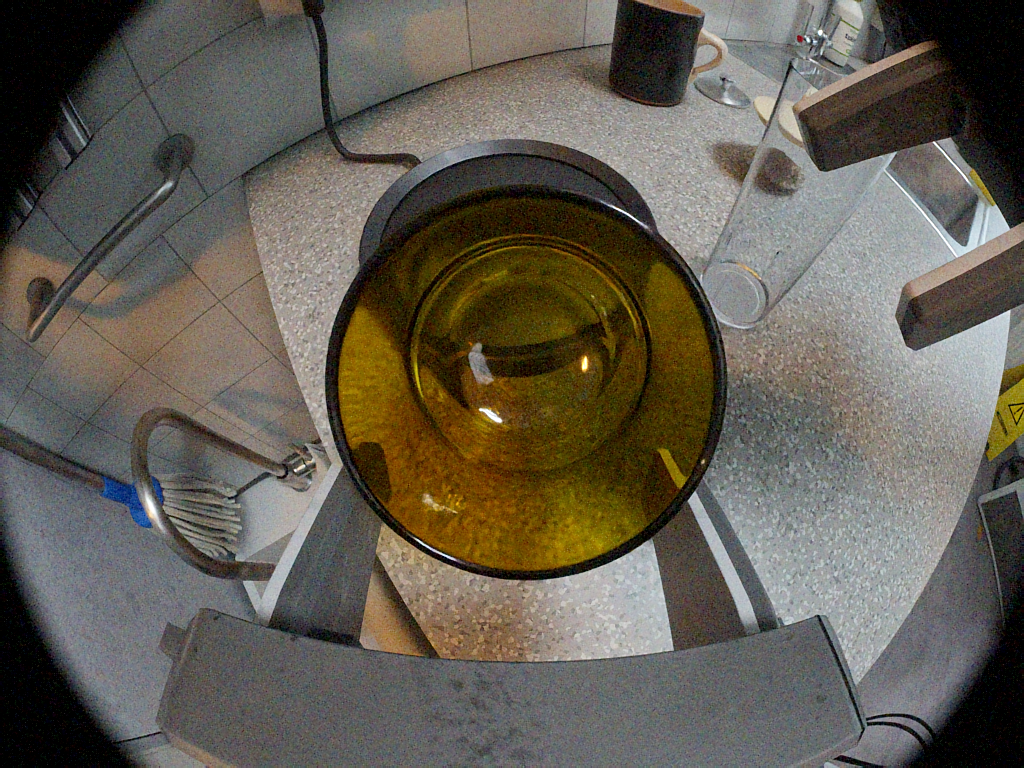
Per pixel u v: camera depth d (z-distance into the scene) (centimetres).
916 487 19.4
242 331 47.2
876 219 29.2
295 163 31.0
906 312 5.4
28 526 21.1
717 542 7.4
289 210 28.4
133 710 22.3
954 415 21.2
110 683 21.7
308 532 7.2
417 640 26.5
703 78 36.0
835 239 27.4
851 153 6.7
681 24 24.1
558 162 27.6
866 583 17.4
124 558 40.4
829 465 20.5
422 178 26.6
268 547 74.4
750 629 5.5
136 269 29.2
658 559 10.0
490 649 17.5
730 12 39.6
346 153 29.5
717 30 42.8
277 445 73.6
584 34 37.3
